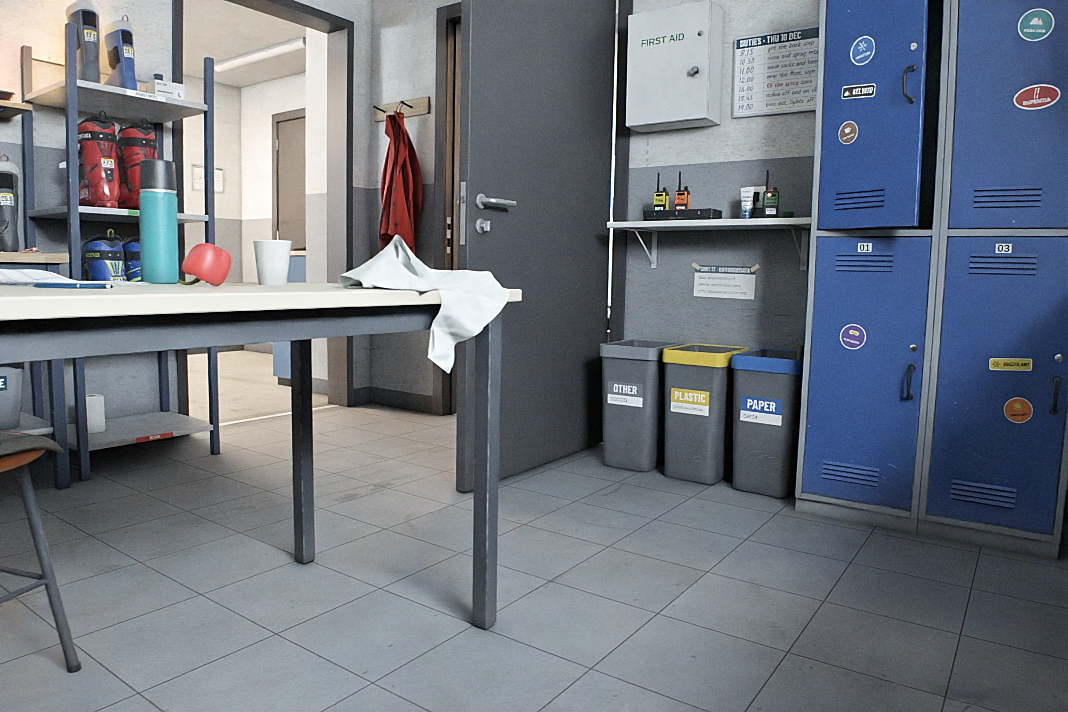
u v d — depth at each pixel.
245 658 1.421
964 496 2.112
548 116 2.795
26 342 0.787
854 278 2.254
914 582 1.840
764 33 2.795
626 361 2.866
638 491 2.624
